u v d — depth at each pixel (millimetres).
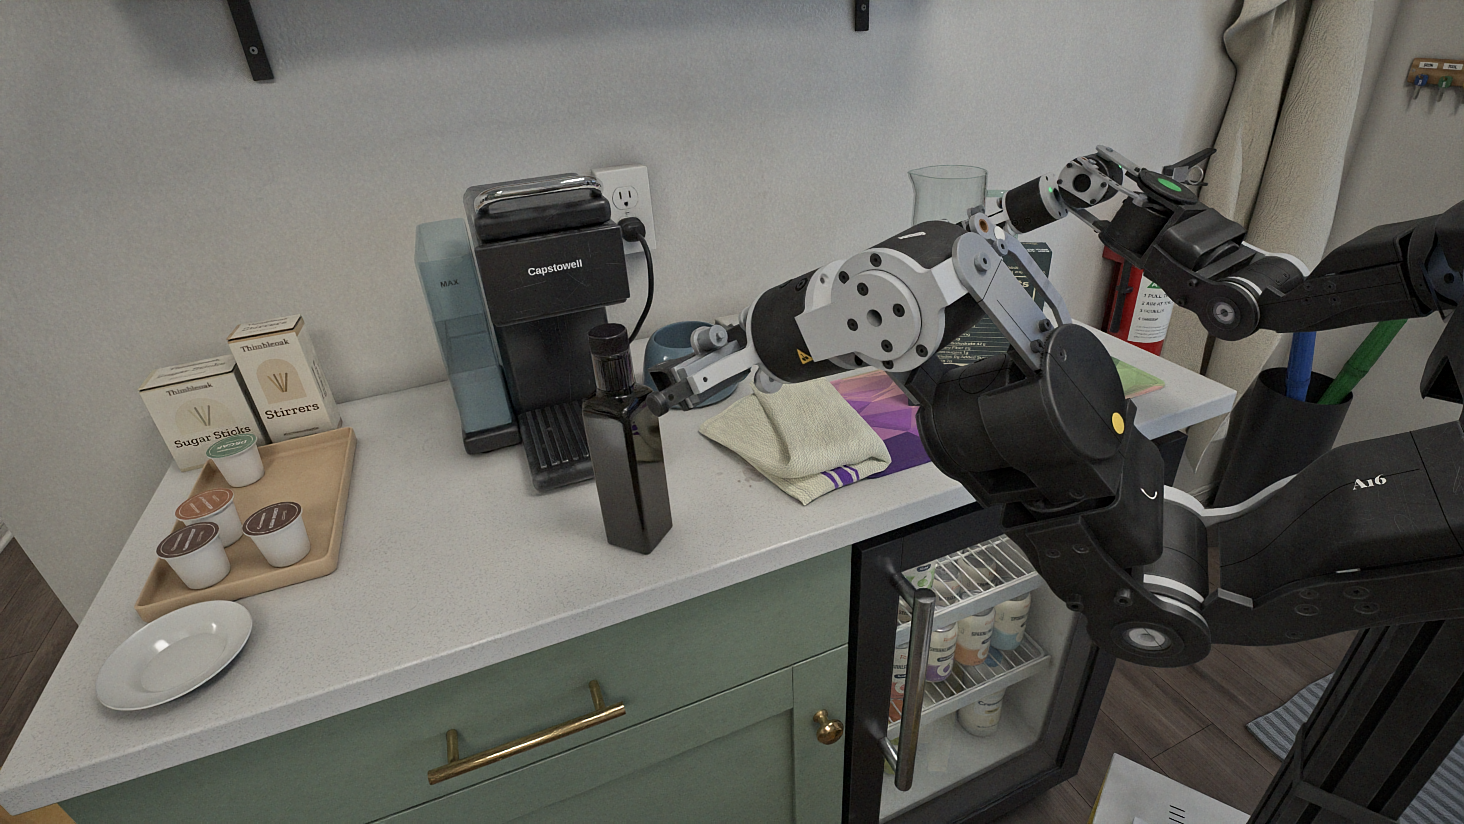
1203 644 334
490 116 837
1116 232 717
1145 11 1142
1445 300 473
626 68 873
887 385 864
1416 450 279
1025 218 801
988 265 284
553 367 794
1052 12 1074
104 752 459
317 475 754
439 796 621
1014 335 288
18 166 679
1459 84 1324
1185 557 350
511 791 654
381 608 573
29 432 785
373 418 870
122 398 810
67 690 508
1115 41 1145
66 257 729
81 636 557
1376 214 1529
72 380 781
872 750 880
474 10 781
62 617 1829
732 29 901
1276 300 586
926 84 1045
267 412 786
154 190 736
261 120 747
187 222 761
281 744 530
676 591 594
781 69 950
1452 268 454
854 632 765
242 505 711
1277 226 1310
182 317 799
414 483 736
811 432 720
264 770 534
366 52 759
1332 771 491
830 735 768
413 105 800
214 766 515
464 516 680
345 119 779
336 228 824
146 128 709
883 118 1043
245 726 488
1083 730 1121
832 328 315
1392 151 1470
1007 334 288
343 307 866
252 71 719
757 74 940
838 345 317
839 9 944
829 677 771
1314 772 491
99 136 696
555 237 599
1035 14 1064
